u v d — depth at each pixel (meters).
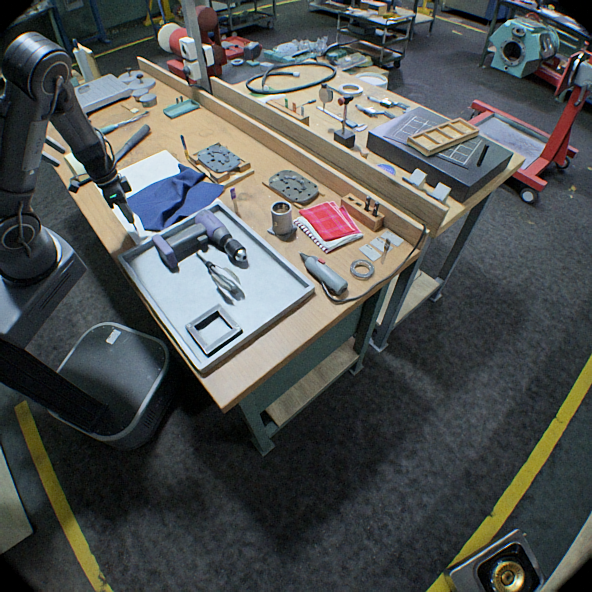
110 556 1.216
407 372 1.658
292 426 1.521
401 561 1.208
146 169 1.215
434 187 1.069
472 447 1.445
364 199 1.025
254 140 1.312
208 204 1.090
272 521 1.304
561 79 1.926
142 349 1.476
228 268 0.877
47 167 2.765
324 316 0.847
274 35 4.511
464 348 1.725
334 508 1.328
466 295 1.914
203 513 1.321
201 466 1.427
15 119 0.494
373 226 0.998
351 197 1.044
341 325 1.206
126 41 4.712
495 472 1.379
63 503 1.324
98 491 1.359
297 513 1.320
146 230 1.030
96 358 1.452
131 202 1.106
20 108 0.485
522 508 1.287
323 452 1.456
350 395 1.598
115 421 1.295
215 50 1.503
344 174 1.133
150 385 1.381
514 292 1.920
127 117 1.467
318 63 1.633
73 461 1.428
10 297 0.745
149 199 1.111
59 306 1.916
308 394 1.402
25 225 0.643
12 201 0.593
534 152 2.508
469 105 3.245
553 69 3.523
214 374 0.764
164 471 1.414
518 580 1.068
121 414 1.311
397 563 1.204
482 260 2.062
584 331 1.759
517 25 1.825
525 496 1.314
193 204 1.091
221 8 5.361
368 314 1.245
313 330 0.824
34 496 1.332
